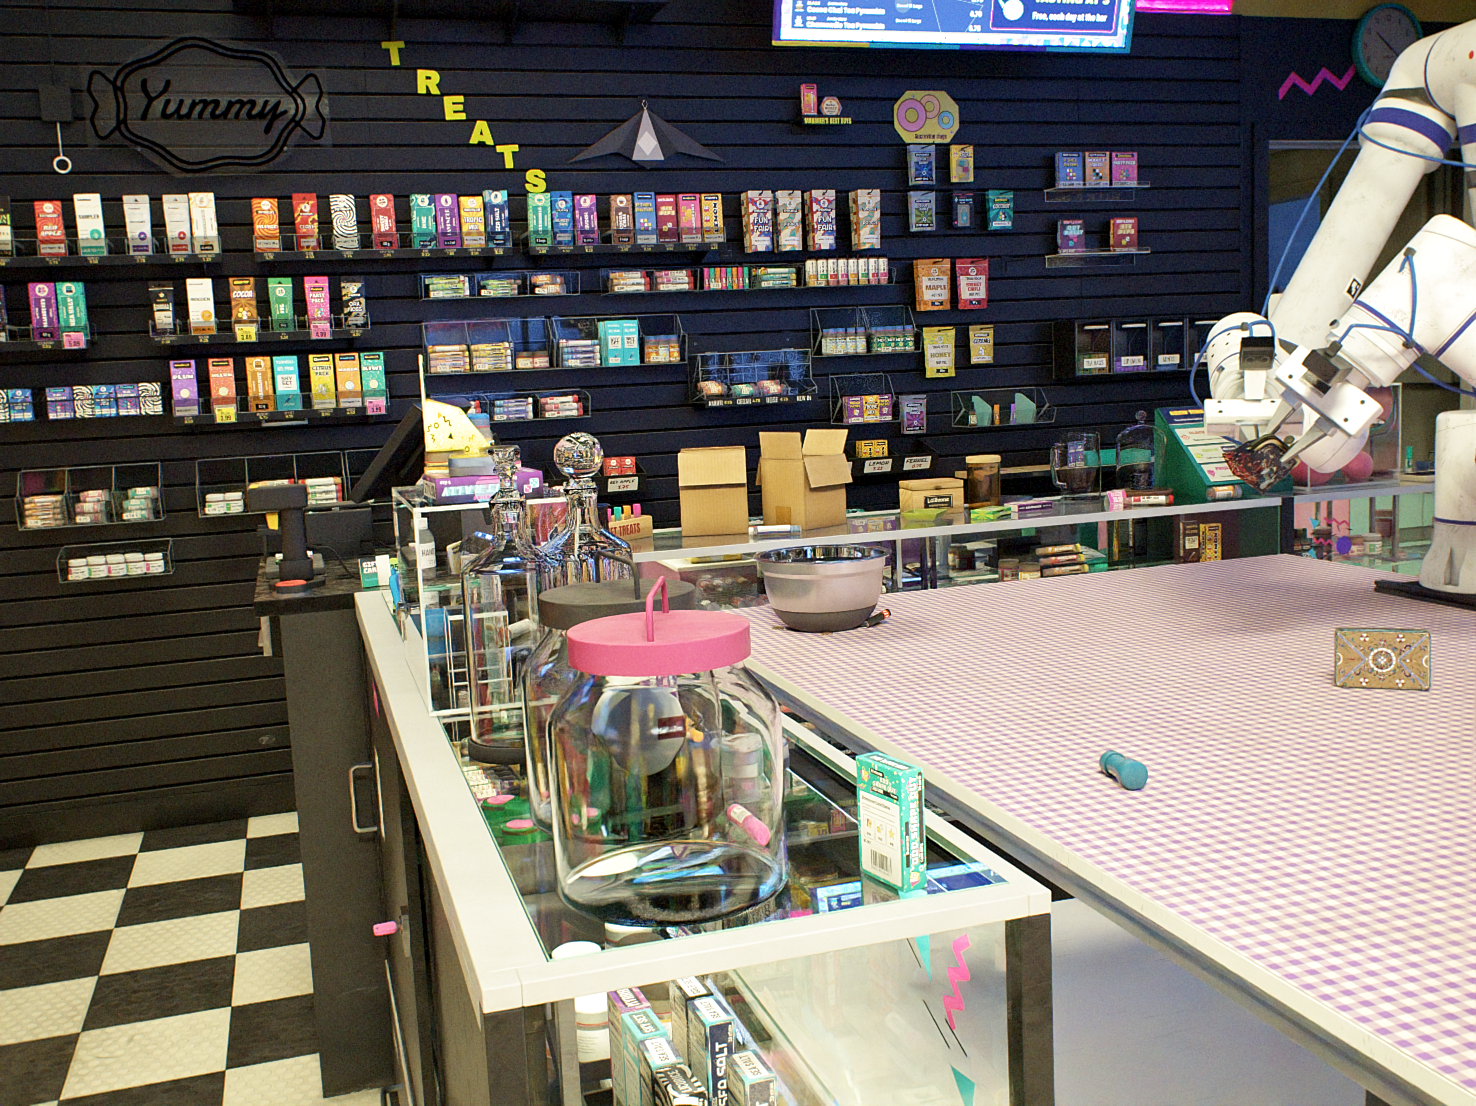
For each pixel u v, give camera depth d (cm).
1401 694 175.0
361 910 263.7
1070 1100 209.1
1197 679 187.8
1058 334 502.7
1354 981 98.0
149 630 426.3
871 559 226.9
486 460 159.2
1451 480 226.7
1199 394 527.7
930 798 157.1
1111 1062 219.6
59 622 420.0
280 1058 282.2
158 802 432.1
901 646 218.3
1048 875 132.5
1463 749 150.9
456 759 142.7
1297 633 213.9
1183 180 515.8
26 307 407.1
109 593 423.3
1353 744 154.6
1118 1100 208.4
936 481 336.7
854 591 227.8
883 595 265.6
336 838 260.9
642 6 430.7
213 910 363.9
